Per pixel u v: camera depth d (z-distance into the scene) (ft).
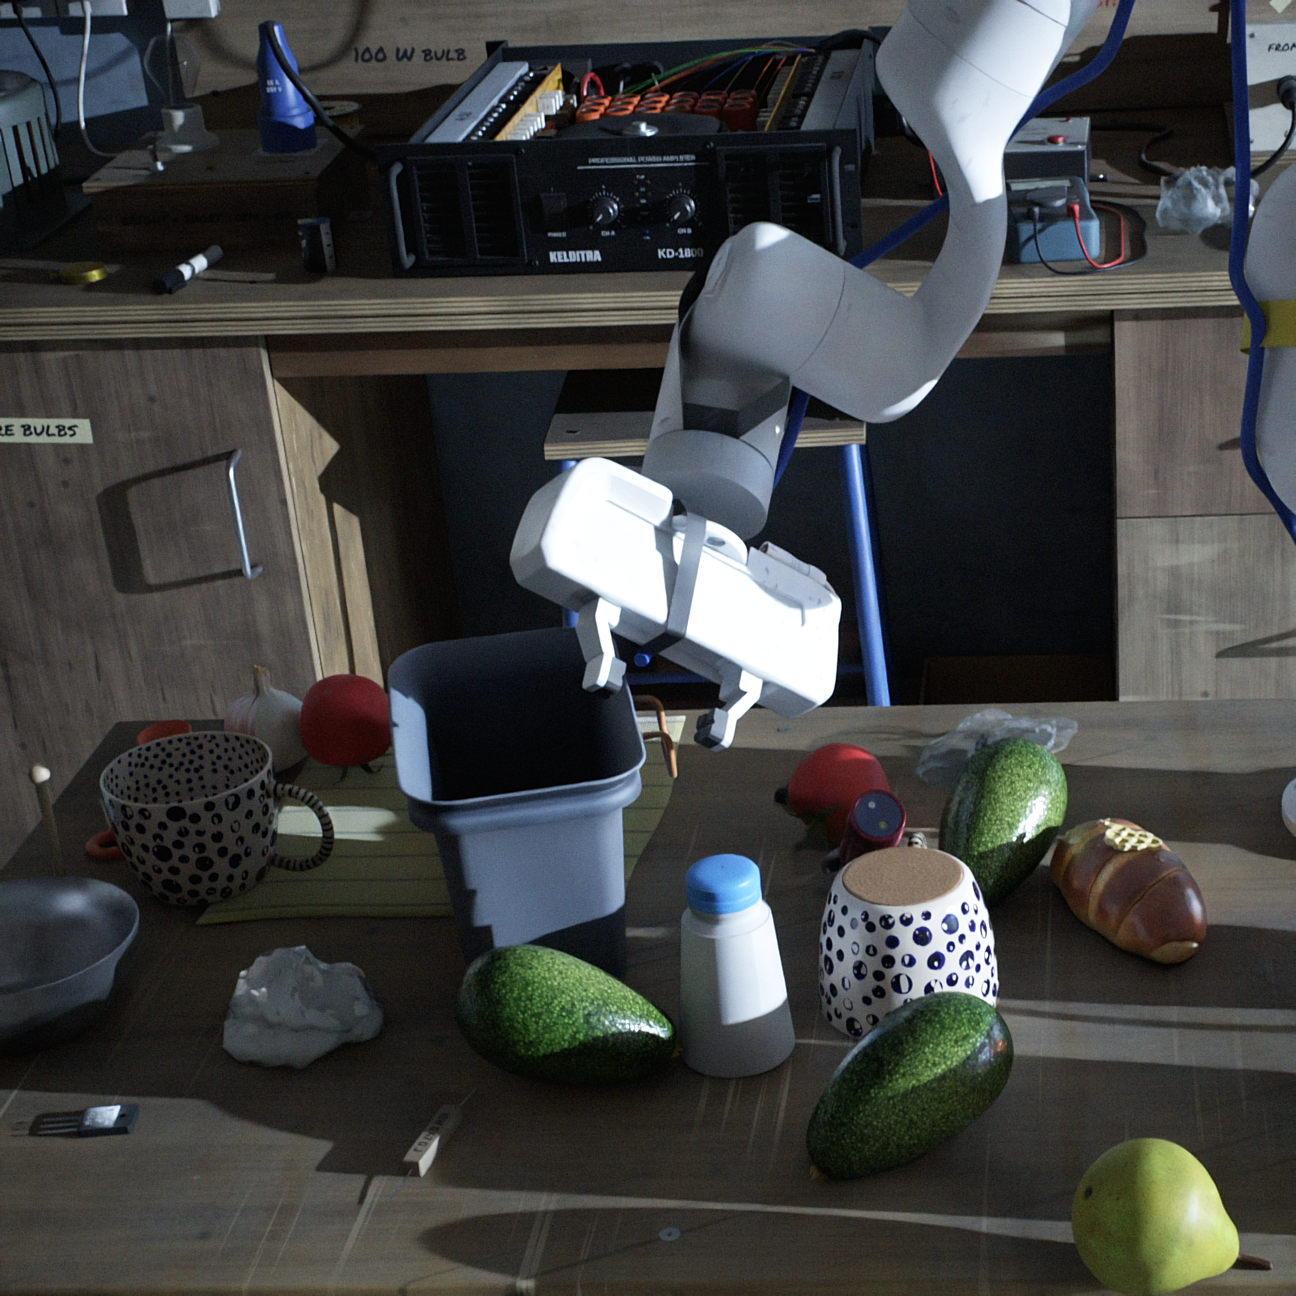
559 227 9.025
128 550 9.579
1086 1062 4.449
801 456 11.777
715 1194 4.163
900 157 10.418
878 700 9.845
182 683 9.810
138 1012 4.770
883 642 10.759
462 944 4.661
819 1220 4.086
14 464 9.456
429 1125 4.329
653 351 9.159
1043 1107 4.334
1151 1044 4.489
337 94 11.123
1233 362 8.988
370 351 9.228
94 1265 4.091
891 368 4.778
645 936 4.917
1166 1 10.729
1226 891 4.955
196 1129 4.415
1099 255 8.983
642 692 11.288
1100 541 11.868
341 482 10.109
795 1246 4.030
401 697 4.864
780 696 4.834
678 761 5.588
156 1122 4.441
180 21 11.032
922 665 12.204
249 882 5.120
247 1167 4.305
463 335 9.179
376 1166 4.286
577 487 4.591
